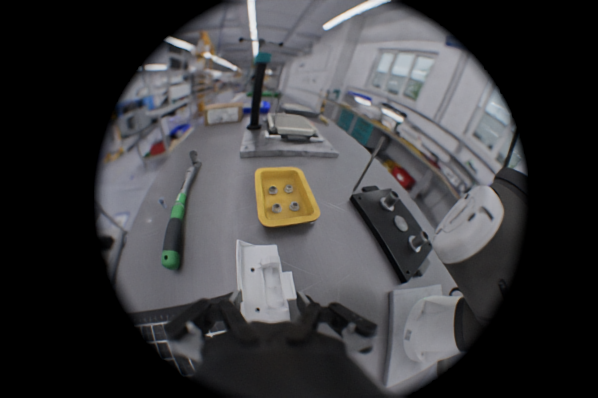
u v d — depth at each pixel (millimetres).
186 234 153
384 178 434
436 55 728
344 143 559
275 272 159
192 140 336
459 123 965
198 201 200
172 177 212
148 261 91
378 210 281
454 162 1232
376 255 220
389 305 154
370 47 1798
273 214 227
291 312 132
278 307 127
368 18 1200
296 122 480
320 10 1327
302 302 111
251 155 325
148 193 158
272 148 343
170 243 114
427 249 235
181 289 98
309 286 163
